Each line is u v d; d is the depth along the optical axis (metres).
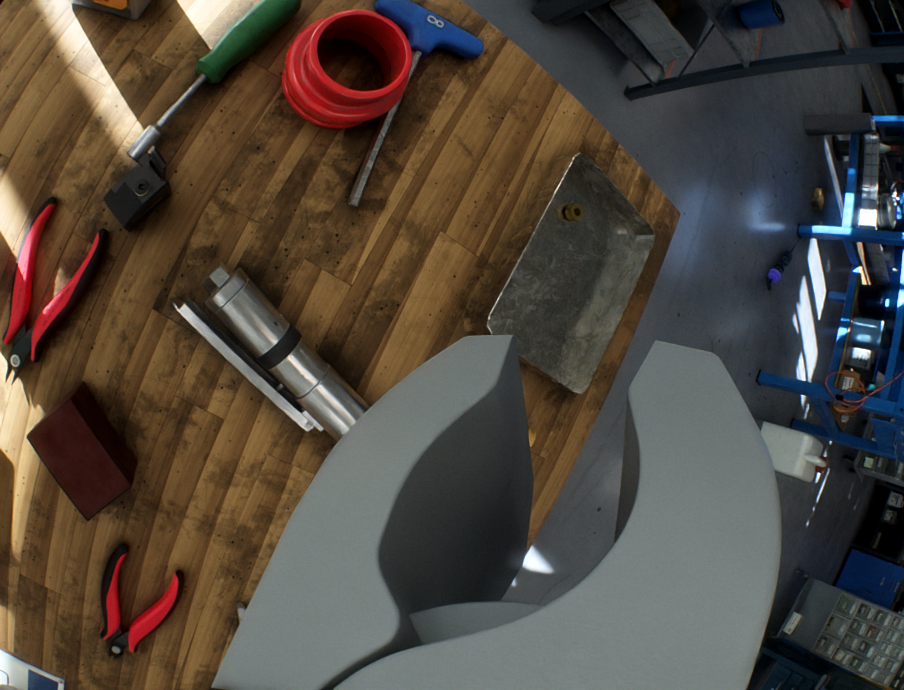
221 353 0.346
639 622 0.054
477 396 0.099
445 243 0.434
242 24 0.293
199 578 0.371
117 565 0.322
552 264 0.490
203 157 0.327
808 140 2.472
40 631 0.293
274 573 0.069
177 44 0.294
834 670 2.798
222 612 0.384
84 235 0.292
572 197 0.490
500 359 0.111
